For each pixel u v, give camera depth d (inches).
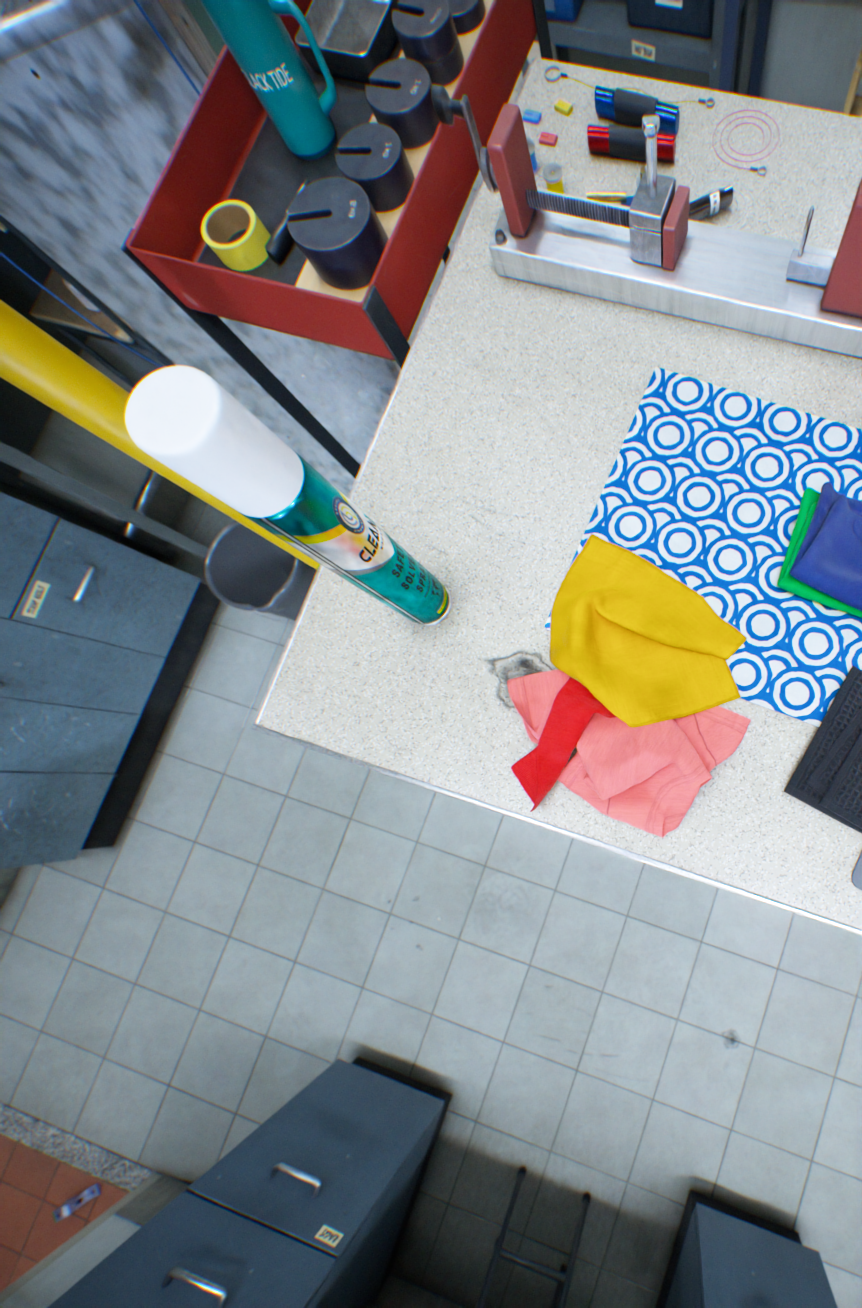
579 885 43.63
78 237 21.08
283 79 14.74
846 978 41.41
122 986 44.86
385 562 10.66
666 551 13.69
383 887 44.61
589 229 14.17
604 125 15.64
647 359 14.51
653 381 14.38
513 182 13.00
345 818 45.61
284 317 15.46
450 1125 41.76
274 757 46.74
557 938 43.17
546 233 14.24
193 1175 42.46
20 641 34.56
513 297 15.04
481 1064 42.23
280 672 13.95
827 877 12.41
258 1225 26.47
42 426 38.72
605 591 12.66
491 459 14.40
